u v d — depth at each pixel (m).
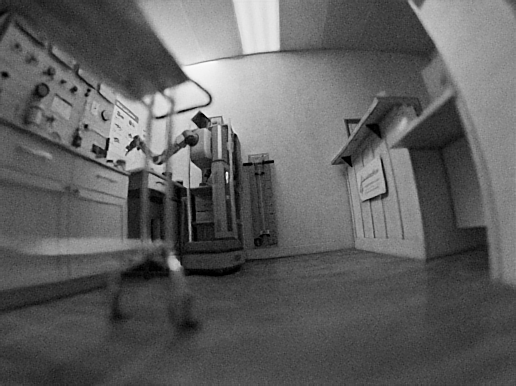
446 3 0.480
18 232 0.577
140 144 1.679
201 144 1.734
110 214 1.209
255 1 2.016
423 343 0.332
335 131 2.647
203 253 1.504
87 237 0.986
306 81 2.795
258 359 0.391
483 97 0.474
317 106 2.719
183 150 2.712
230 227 1.719
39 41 0.725
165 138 2.761
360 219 2.142
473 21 0.411
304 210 2.505
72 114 1.084
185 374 0.331
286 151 2.633
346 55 2.857
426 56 2.822
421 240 1.111
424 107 2.656
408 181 1.235
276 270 1.553
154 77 0.703
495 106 0.437
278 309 0.709
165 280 1.342
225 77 2.876
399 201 1.371
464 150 0.960
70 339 0.396
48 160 0.748
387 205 1.555
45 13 0.317
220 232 1.640
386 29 2.402
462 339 0.296
